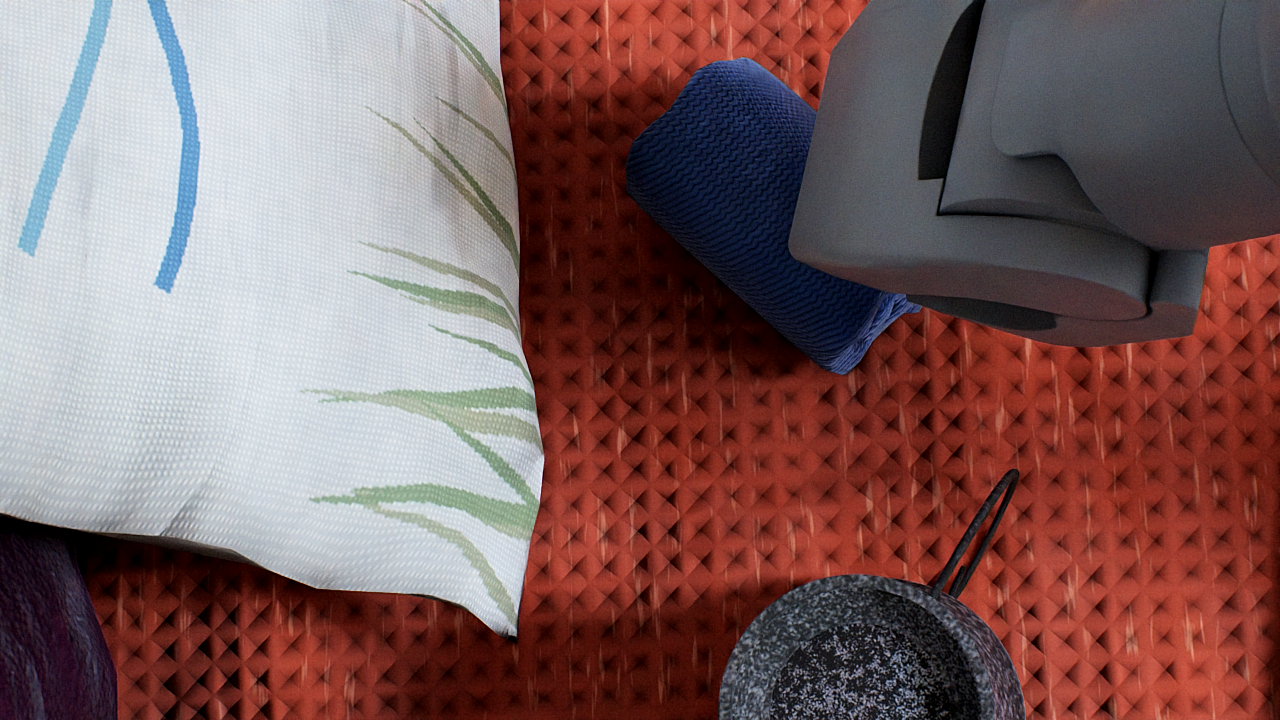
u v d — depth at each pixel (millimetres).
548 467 869
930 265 696
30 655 774
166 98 722
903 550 852
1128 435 853
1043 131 660
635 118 891
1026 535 849
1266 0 580
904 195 709
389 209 755
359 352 741
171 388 717
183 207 719
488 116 798
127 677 867
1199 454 850
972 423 859
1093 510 849
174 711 863
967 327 866
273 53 747
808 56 890
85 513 730
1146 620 840
